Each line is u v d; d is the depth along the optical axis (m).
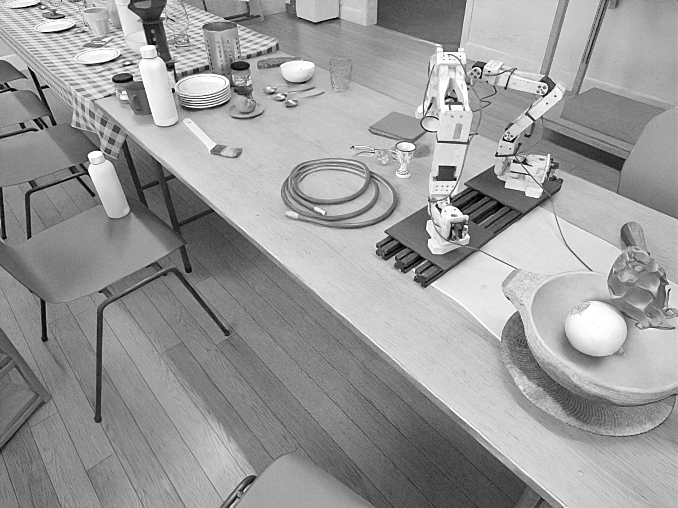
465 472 1.358
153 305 1.857
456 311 0.860
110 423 1.480
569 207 1.101
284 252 0.987
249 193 1.153
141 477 1.354
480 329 0.828
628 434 0.653
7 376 1.613
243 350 1.689
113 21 2.175
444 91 0.858
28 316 1.818
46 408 1.521
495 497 1.306
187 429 1.463
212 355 1.674
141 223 1.529
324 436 1.443
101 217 1.557
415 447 1.415
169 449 1.416
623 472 0.640
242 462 1.384
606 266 0.946
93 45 1.988
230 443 1.428
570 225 1.047
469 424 0.694
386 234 1.030
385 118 1.439
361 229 1.044
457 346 0.801
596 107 2.614
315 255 0.979
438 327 0.832
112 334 1.748
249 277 1.973
